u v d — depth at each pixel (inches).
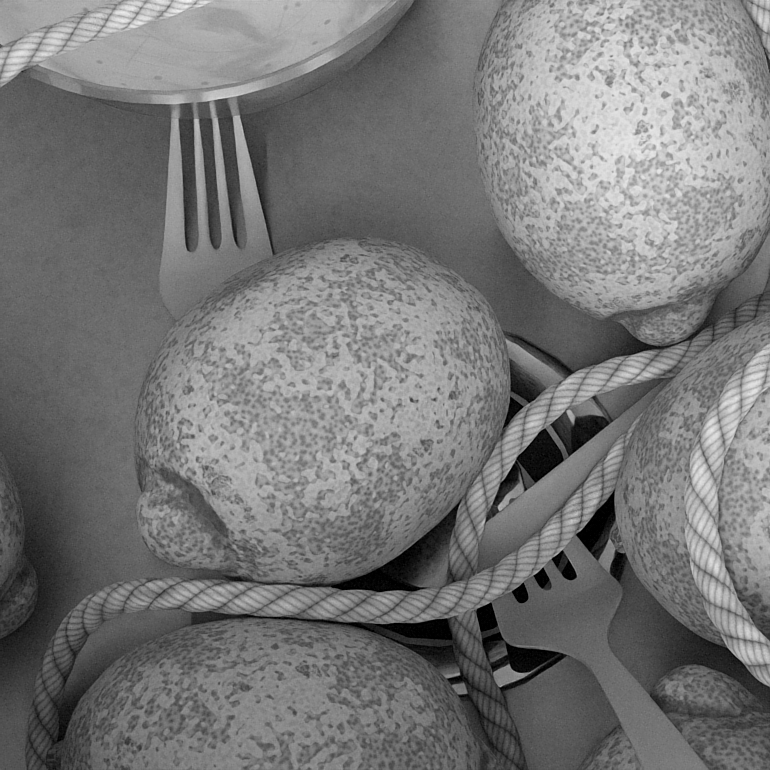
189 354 16.21
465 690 18.03
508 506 18.16
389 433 15.97
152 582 16.57
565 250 17.24
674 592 16.55
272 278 16.50
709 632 16.72
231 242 19.52
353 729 15.26
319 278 16.43
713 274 17.42
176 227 19.51
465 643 17.73
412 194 19.73
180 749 15.07
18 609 17.46
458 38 20.28
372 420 15.88
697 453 15.82
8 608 17.36
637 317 17.92
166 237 19.53
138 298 19.46
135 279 19.53
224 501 15.88
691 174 16.78
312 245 17.04
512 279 19.40
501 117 17.35
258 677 15.42
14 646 18.37
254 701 15.24
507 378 17.35
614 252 17.06
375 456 15.92
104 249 19.65
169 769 15.05
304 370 15.84
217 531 16.08
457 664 18.12
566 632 17.17
